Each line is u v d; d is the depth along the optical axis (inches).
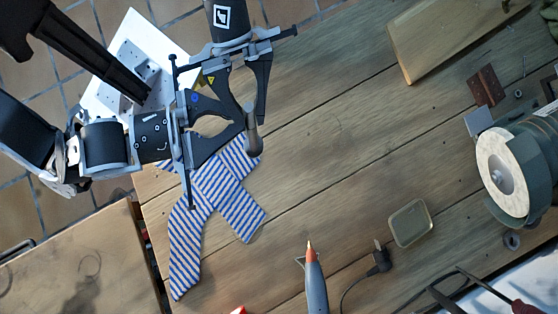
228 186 34.57
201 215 34.51
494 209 31.71
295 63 35.58
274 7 71.65
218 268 34.29
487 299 32.62
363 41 35.74
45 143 26.05
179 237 34.38
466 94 35.43
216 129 35.14
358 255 34.41
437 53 34.96
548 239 34.58
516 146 26.75
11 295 34.08
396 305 34.12
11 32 24.59
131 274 34.24
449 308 28.94
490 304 31.69
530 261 34.71
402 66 35.17
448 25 35.14
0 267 34.25
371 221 34.61
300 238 34.49
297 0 71.75
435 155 35.04
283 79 35.48
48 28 28.82
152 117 19.93
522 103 35.39
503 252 34.46
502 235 34.56
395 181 34.86
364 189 34.81
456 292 34.01
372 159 35.00
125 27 52.23
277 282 34.22
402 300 34.15
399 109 35.32
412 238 34.14
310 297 28.54
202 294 34.14
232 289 34.17
